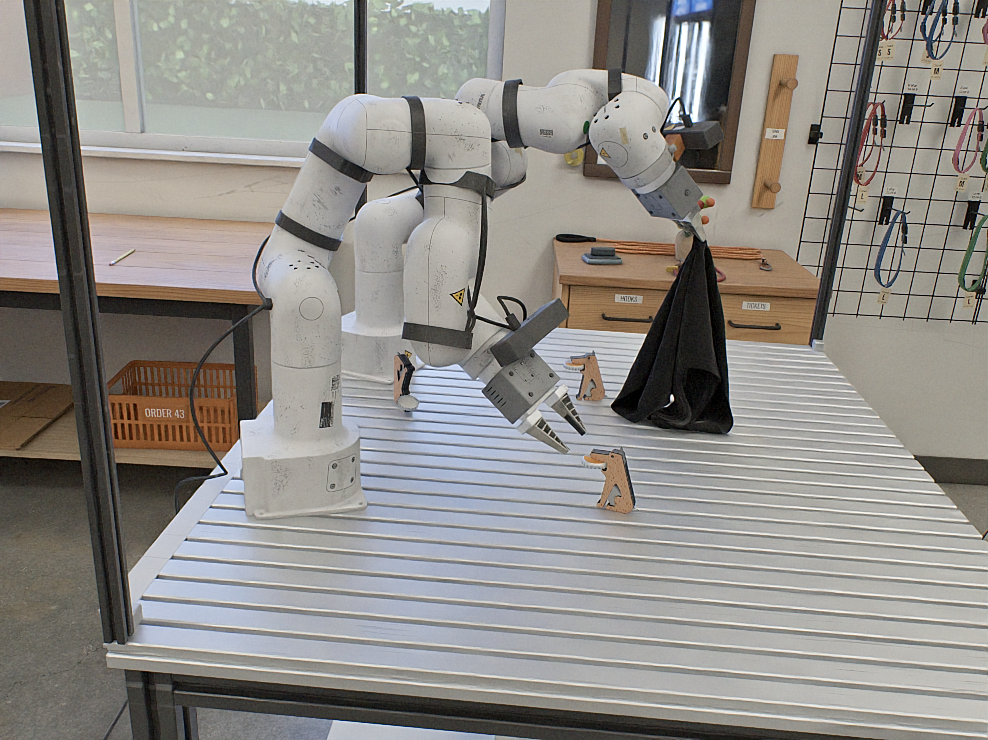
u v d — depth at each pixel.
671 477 1.150
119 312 2.140
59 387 2.955
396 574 0.913
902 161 2.705
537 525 1.018
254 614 0.836
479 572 0.921
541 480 1.124
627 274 2.389
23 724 1.808
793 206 2.762
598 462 1.043
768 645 0.831
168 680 0.807
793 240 2.799
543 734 0.796
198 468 2.899
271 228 2.719
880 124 2.502
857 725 0.755
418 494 1.083
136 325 2.962
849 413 1.391
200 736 1.802
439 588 0.891
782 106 2.641
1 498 2.655
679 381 1.285
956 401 2.973
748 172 2.729
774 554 0.994
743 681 0.781
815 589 0.924
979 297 2.798
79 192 0.656
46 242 2.401
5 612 2.146
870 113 2.490
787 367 1.592
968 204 2.691
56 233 0.656
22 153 2.772
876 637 0.854
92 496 0.733
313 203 1.047
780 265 2.588
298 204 1.047
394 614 0.847
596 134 1.131
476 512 1.045
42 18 0.604
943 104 2.644
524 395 1.022
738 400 1.430
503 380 1.027
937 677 0.799
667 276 2.390
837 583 0.936
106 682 1.936
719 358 1.290
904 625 0.871
